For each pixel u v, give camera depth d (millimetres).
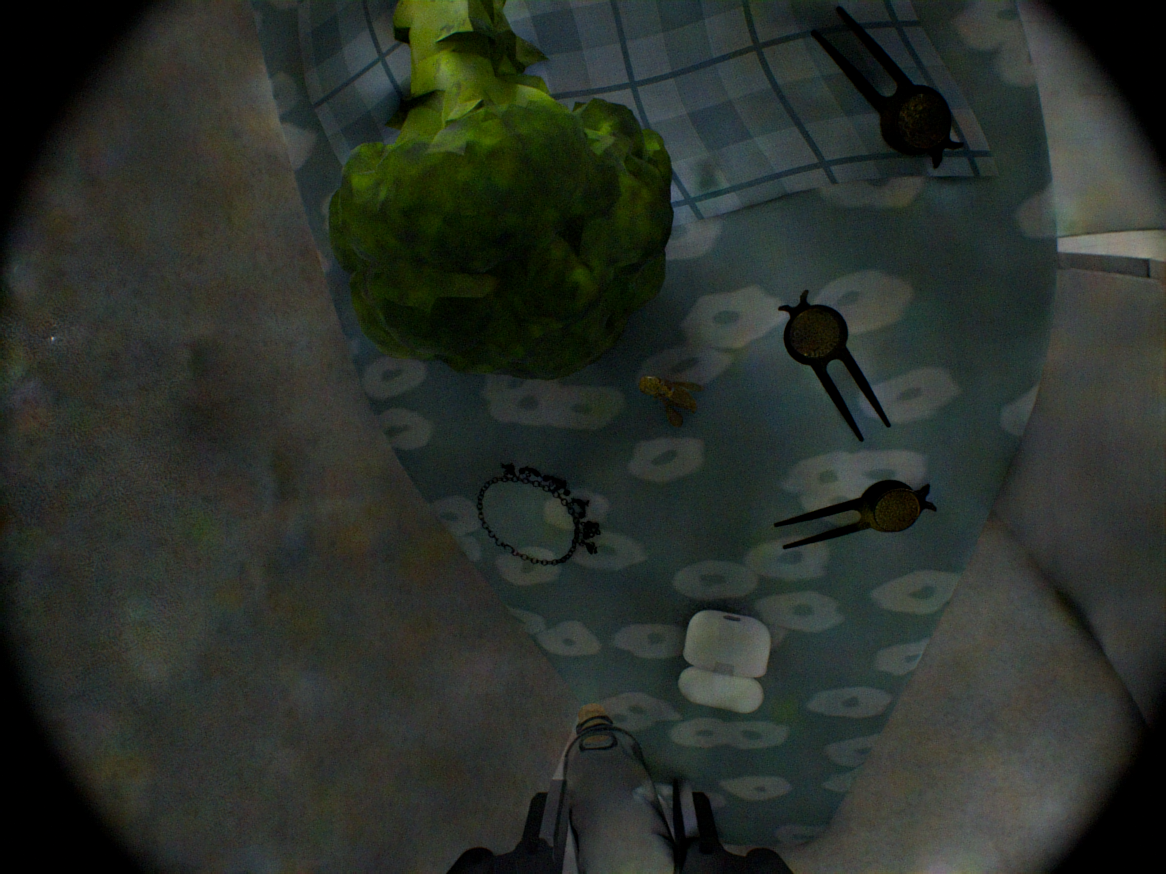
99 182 244
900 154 227
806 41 222
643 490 314
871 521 282
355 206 152
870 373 261
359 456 409
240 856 262
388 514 430
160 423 269
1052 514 658
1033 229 221
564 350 196
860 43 217
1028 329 235
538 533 343
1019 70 202
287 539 337
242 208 333
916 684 608
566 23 245
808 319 256
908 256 240
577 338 193
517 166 142
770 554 306
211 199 311
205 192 308
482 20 194
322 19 274
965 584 750
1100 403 511
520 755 556
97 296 243
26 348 208
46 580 205
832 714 329
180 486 276
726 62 234
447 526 363
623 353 291
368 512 409
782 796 361
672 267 271
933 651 649
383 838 363
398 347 206
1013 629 640
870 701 319
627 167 172
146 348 266
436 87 202
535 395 313
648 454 306
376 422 432
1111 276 451
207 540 286
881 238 241
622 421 304
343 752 347
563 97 256
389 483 436
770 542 303
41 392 214
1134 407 448
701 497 306
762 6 222
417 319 169
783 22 222
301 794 310
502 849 495
